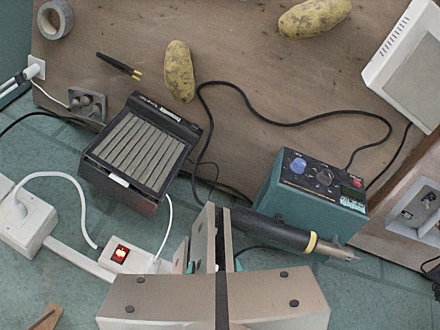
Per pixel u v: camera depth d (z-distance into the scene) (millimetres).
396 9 300
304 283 176
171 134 492
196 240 292
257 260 524
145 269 413
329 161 480
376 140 429
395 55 298
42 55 496
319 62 384
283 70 407
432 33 262
